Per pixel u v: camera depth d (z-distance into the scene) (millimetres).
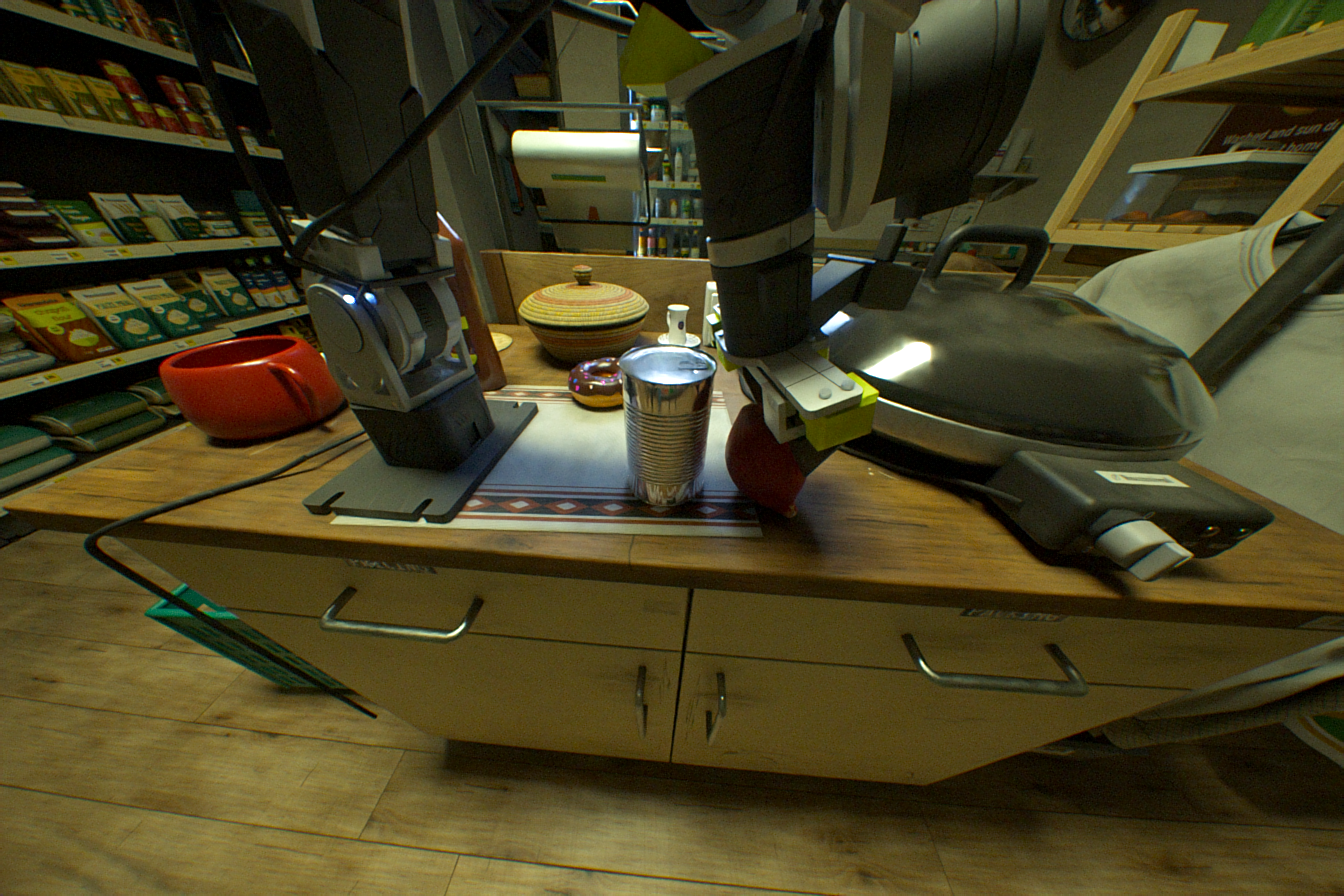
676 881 592
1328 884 596
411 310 214
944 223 2504
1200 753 757
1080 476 214
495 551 222
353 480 259
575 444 328
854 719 428
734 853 621
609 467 299
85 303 1244
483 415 309
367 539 226
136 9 1351
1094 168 777
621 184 636
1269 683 339
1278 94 702
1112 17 1677
